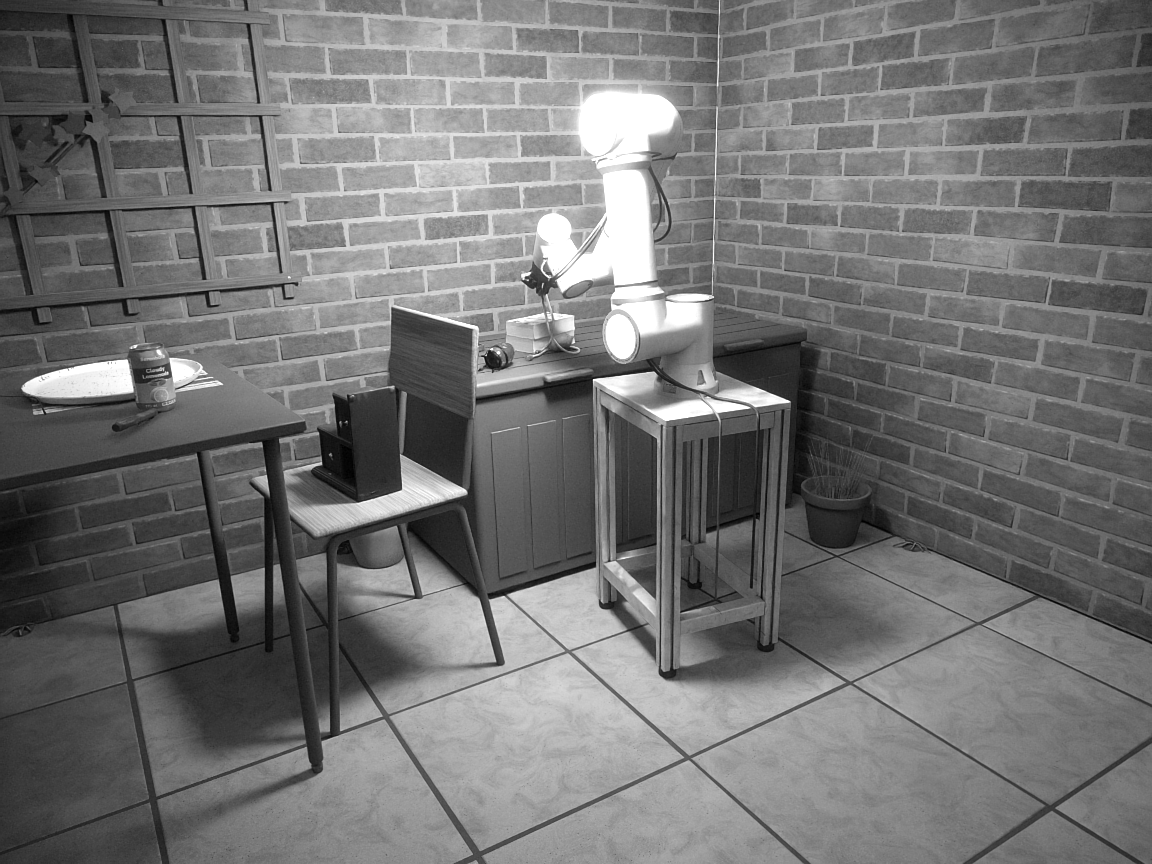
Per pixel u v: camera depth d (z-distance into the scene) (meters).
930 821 1.510
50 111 1.969
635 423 1.889
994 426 2.276
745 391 1.936
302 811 1.575
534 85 2.589
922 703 1.830
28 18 1.924
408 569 2.285
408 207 2.484
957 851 1.444
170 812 1.580
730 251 3.030
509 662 2.024
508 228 2.664
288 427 1.428
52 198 2.034
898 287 2.458
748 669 1.969
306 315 2.410
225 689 1.948
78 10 1.949
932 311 2.374
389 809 1.574
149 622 2.244
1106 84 1.894
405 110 2.408
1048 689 1.866
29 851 1.499
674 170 2.929
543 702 1.870
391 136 2.410
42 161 2.005
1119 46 1.858
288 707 1.877
